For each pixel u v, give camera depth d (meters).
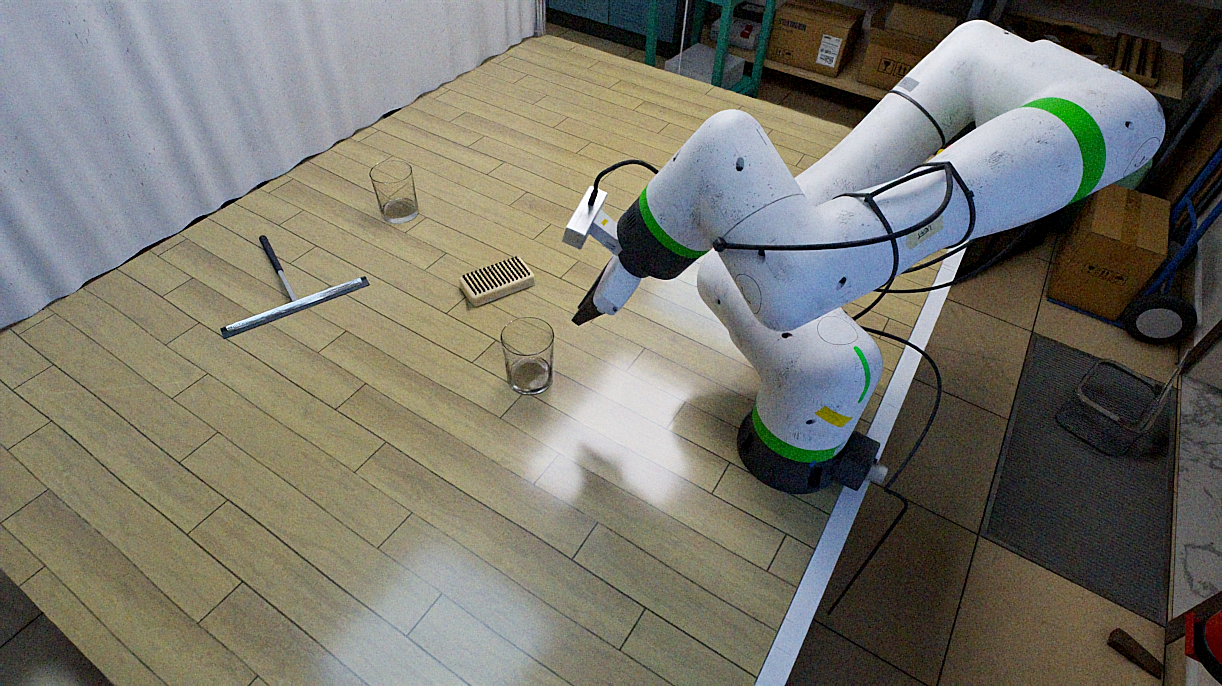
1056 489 1.876
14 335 1.082
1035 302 2.418
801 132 1.625
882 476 0.904
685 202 0.686
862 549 1.730
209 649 0.764
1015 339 2.283
